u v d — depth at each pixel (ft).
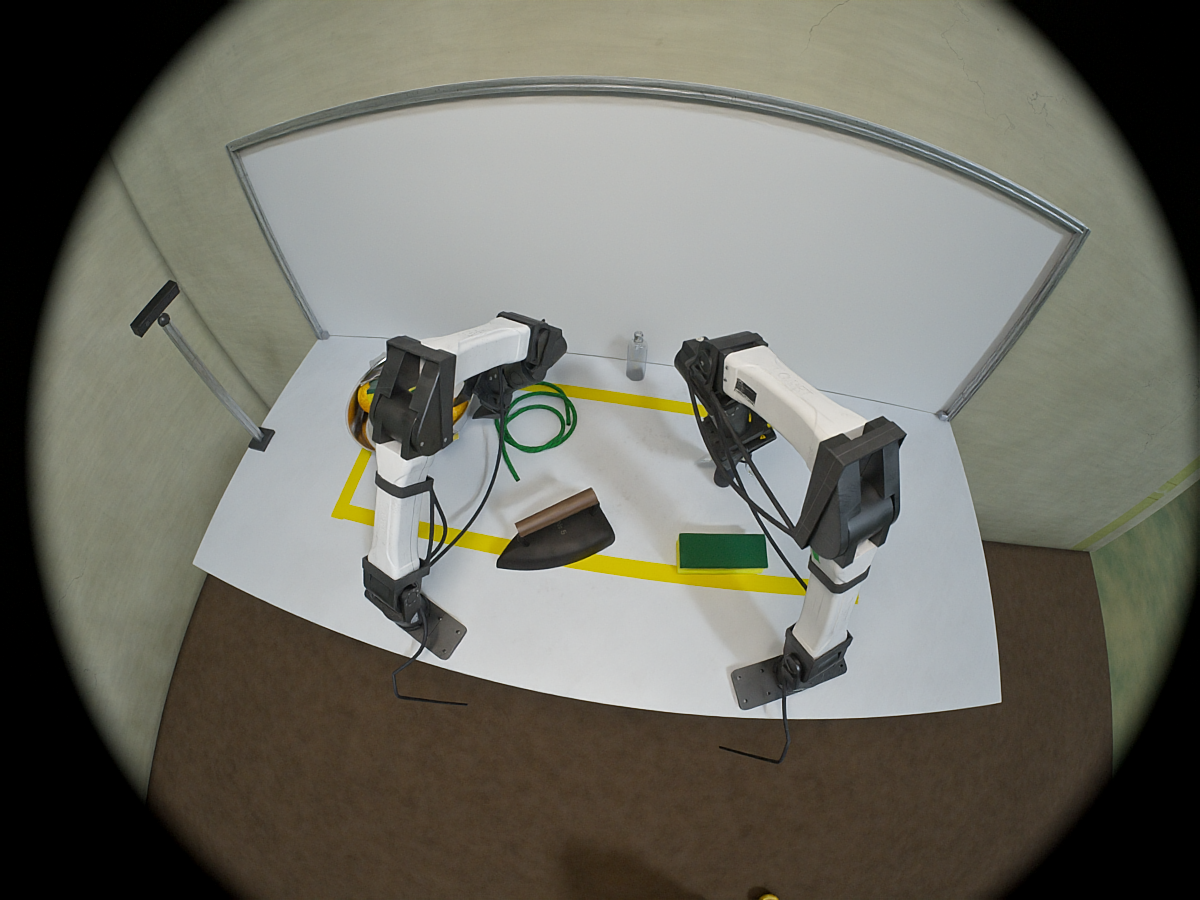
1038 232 1.654
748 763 3.862
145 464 3.472
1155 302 1.678
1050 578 4.857
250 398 5.308
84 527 2.507
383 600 1.832
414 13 1.537
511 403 2.992
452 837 3.280
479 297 2.954
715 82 1.811
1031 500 4.226
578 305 2.916
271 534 2.382
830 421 1.280
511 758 3.858
